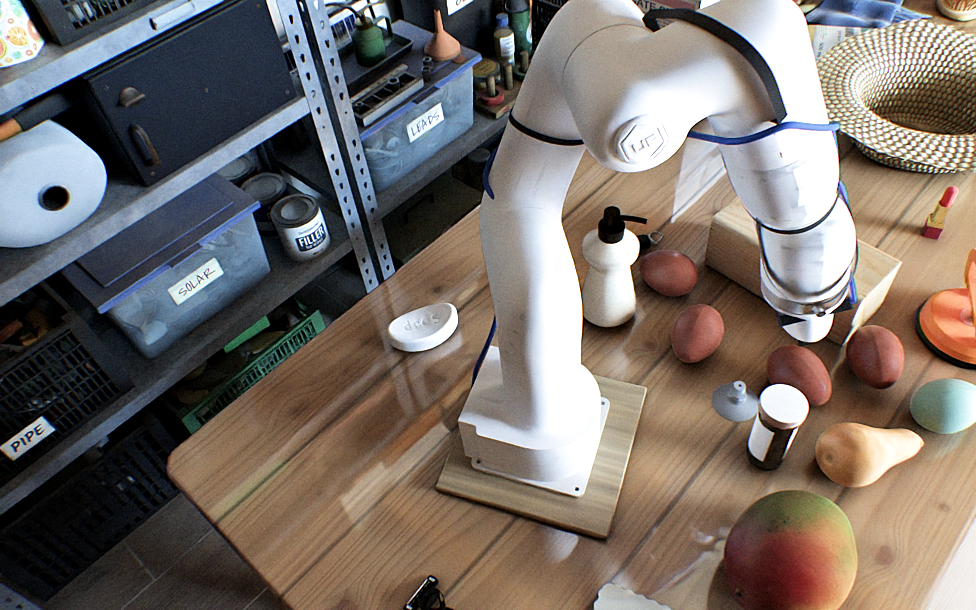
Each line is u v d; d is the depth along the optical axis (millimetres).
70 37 1094
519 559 786
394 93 1650
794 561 661
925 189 1085
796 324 732
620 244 879
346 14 1878
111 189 1298
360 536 818
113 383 1449
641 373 923
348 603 772
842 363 907
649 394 902
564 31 574
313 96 1440
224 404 1713
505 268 666
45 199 1217
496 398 816
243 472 881
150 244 1446
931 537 764
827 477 815
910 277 983
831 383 890
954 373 885
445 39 1736
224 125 1340
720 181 1134
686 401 892
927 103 1172
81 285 1394
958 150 995
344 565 798
